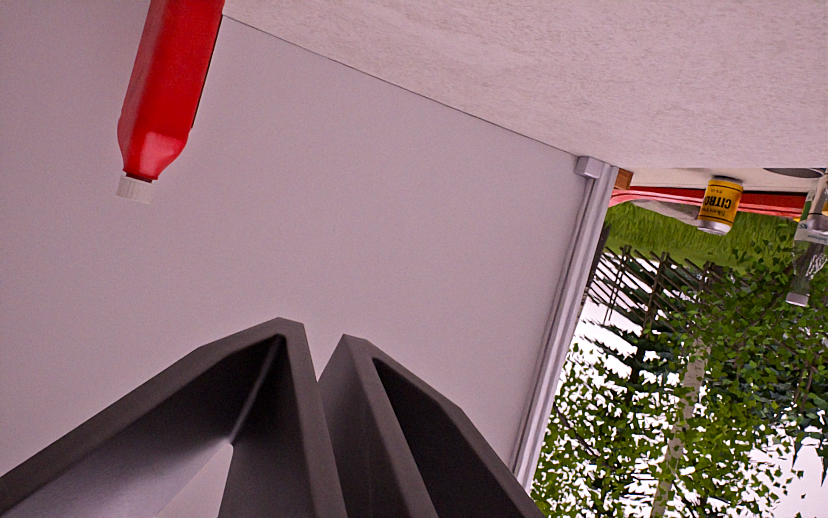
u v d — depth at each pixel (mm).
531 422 1069
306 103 905
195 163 858
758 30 491
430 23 657
